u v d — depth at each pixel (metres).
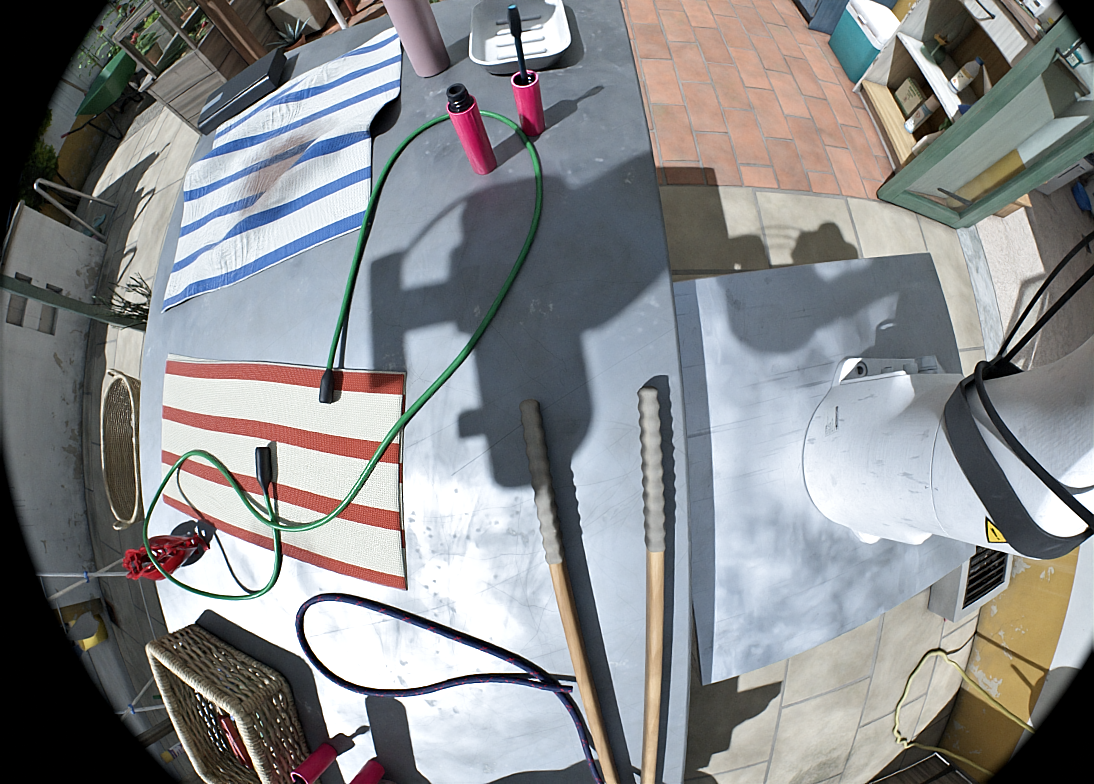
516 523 0.221
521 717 0.195
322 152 0.256
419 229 0.255
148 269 1.176
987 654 0.719
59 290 0.896
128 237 1.228
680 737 0.189
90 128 1.291
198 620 0.198
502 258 0.250
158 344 0.246
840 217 1.143
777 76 1.263
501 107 0.274
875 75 1.123
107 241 1.243
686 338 0.328
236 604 0.205
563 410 0.233
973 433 0.137
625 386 0.235
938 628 0.866
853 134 1.214
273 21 1.183
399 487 0.224
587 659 0.194
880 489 0.217
